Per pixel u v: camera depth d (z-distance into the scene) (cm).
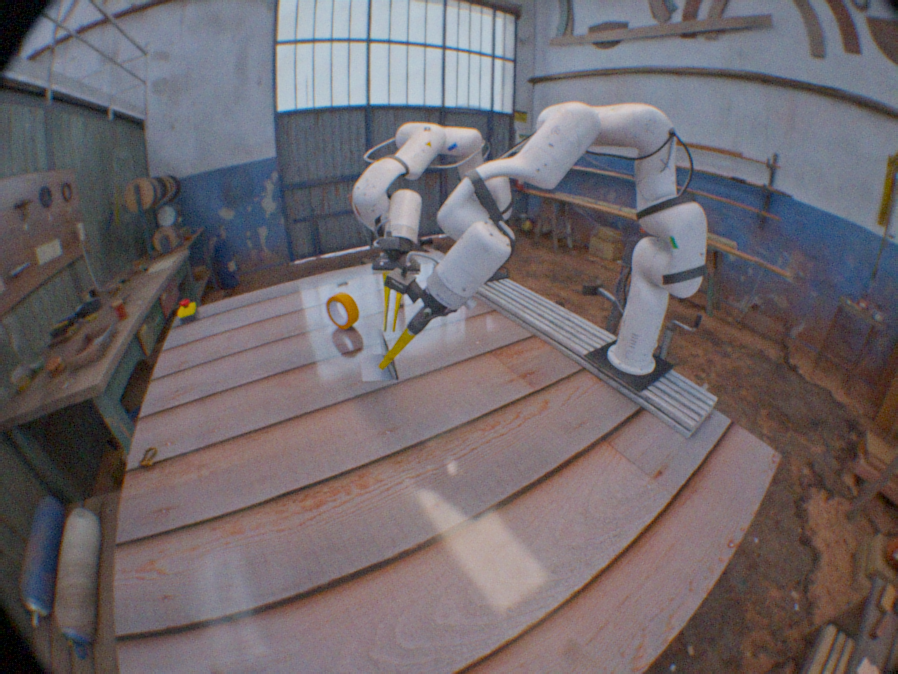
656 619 32.5
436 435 65.2
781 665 52.1
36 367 63.9
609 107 51.1
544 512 50.3
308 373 80.8
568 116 46.0
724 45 220.4
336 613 34.3
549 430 66.6
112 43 98.1
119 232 183.3
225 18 218.4
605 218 474.3
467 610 36.5
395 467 57.9
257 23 246.1
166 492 44.9
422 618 35.2
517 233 572.0
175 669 19.4
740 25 184.6
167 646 21.8
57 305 96.5
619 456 60.0
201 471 51.1
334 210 430.6
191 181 305.9
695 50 253.4
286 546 42.0
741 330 289.2
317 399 72.6
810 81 159.4
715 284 353.8
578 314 304.7
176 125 259.3
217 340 93.2
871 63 84.6
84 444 101.6
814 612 64.4
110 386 77.7
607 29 331.9
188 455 53.7
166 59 204.2
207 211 336.3
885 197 137.9
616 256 458.0
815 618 61.5
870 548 67.3
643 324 70.3
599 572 40.4
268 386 75.4
